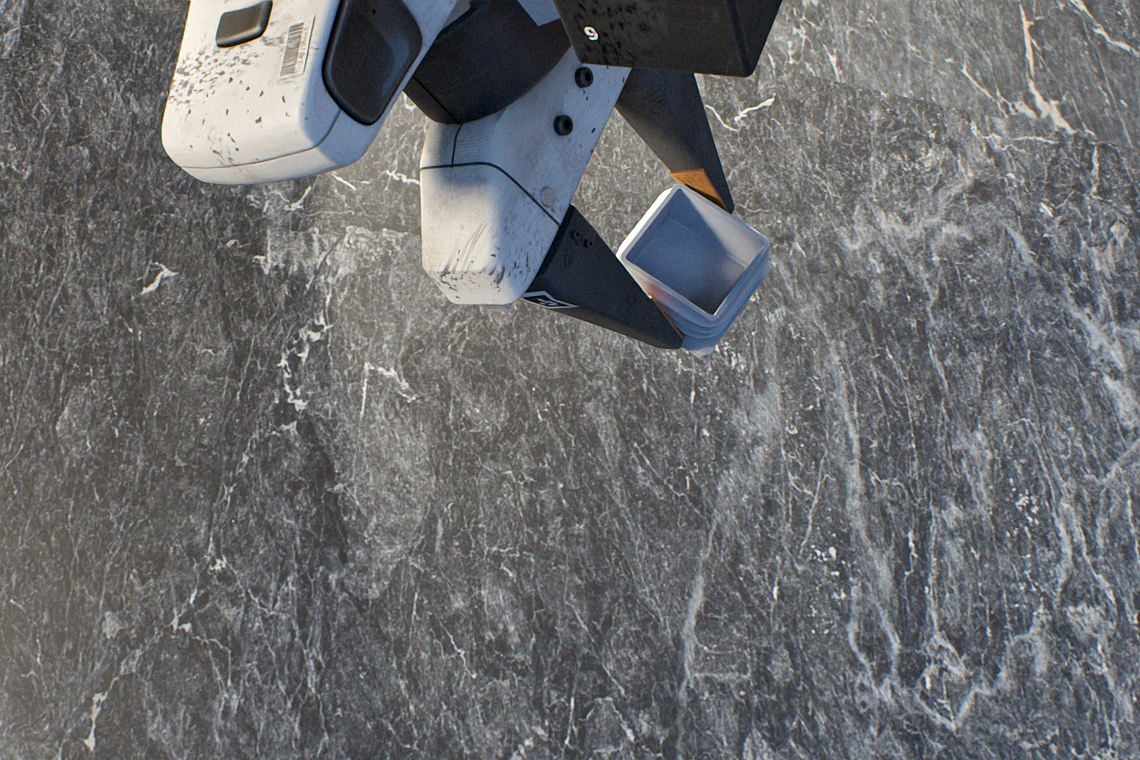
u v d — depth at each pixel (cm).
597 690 44.6
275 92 25.2
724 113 54.6
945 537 46.8
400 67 26.3
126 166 53.8
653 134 39.7
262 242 52.1
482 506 47.4
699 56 25.5
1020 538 46.7
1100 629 45.3
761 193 52.9
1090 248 51.7
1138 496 47.3
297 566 46.5
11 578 46.4
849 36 56.3
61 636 45.5
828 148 53.8
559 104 32.9
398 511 47.3
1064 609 45.6
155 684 44.8
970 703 44.3
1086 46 56.0
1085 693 44.4
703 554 46.6
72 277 51.6
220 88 26.7
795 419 48.7
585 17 25.8
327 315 50.7
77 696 44.6
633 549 46.7
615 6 25.1
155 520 47.3
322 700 44.5
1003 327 50.3
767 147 53.9
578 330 50.4
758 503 47.4
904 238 52.0
